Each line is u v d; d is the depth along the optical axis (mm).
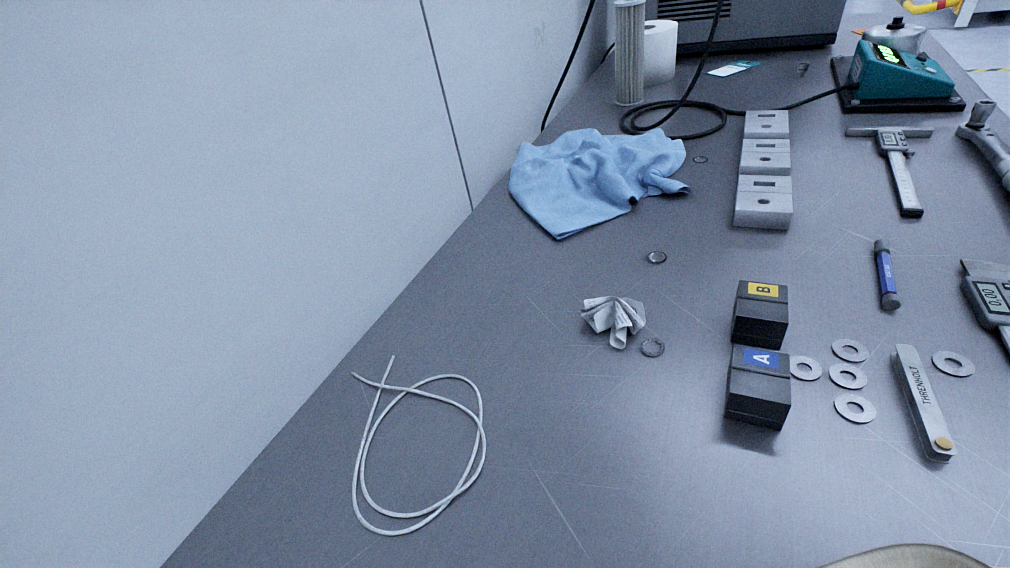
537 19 908
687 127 784
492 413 390
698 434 345
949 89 677
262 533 340
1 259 272
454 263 577
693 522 298
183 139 353
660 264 509
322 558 319
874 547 271
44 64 277
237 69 383
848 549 273
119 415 340
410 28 572
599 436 357
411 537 320
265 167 419
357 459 373
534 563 294
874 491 295
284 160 436
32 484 300
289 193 446
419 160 626
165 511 381
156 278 350
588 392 391
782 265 475
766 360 346
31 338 289
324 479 367
